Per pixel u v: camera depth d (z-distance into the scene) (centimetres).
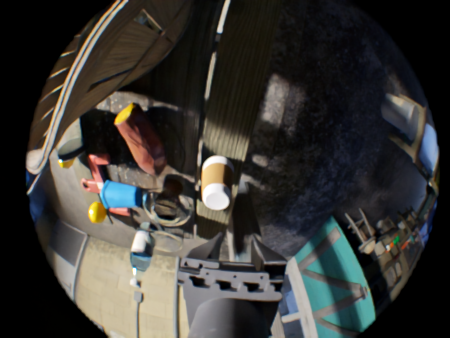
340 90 77.1
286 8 47.9
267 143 94.8
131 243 145.8
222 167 28.9
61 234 105.3
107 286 97.5
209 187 25.2
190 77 24.0
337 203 139.1
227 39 20.7
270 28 19.6
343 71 69.5
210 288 9.2
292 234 157.6
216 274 9.7
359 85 74.0
